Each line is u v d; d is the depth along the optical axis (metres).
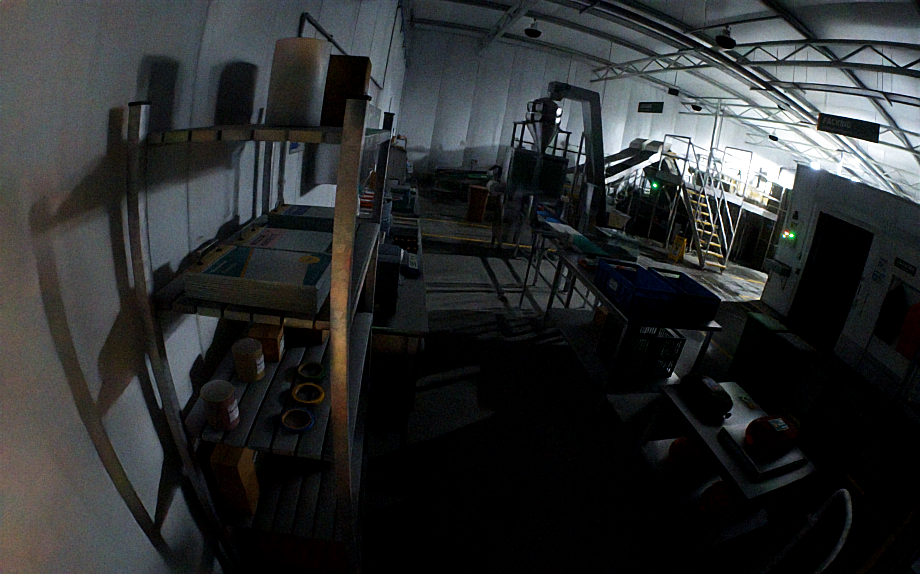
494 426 2.672
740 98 9.529
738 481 1.481
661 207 12.084
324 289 0.837
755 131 13.761
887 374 3.550
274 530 1.034
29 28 0.179
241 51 0.957
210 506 0.916
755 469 1.487
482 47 11.499
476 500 2.043
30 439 0.305
